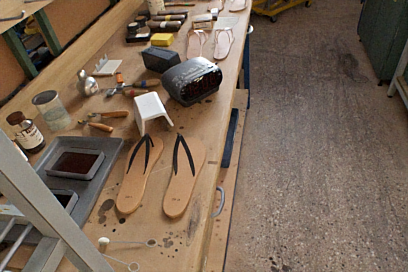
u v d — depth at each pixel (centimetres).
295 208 164.4
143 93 101.3
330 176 177.5
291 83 254.0
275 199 170.3
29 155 87.9
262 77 266.1
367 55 273.2
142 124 84.8
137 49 133.2
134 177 75.6
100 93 109.0
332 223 155.1
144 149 82.8
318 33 317.4
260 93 248.5
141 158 80.3
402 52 202.6
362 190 167.6
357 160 184.0
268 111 229.8
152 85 106.6
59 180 78.6
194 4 166.3
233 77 106.4
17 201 27.3
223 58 116.7
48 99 89.1
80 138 89.2
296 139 203.9
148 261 59.4
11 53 101.4
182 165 76.7
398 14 199.2
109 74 117.9
